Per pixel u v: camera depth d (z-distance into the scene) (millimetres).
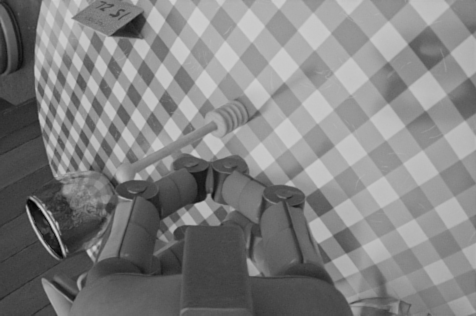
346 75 270
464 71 217
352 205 308
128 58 409
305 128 308
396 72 247
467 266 261
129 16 364
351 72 267
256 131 340
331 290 126
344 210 314
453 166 244
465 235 254
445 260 271
